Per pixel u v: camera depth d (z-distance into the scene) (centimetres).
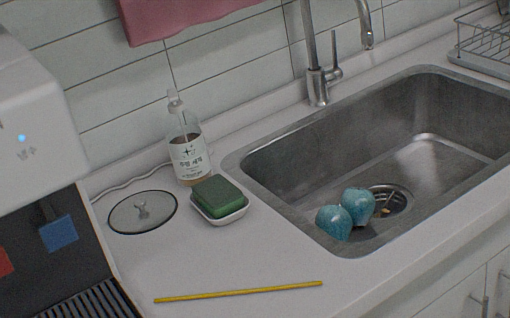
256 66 137.7
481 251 110.9
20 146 65.7
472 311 118.1
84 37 113.9
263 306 90.0
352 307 87.7
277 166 135.1
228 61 133.3
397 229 98.9
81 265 91.6
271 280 94.6
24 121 64.9
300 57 143.5
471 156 144.5
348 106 140.4
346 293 89.1
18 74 70.3
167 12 111.2
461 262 108.3
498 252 114.8
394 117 149.8
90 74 117.3
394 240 97.0
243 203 110.0
